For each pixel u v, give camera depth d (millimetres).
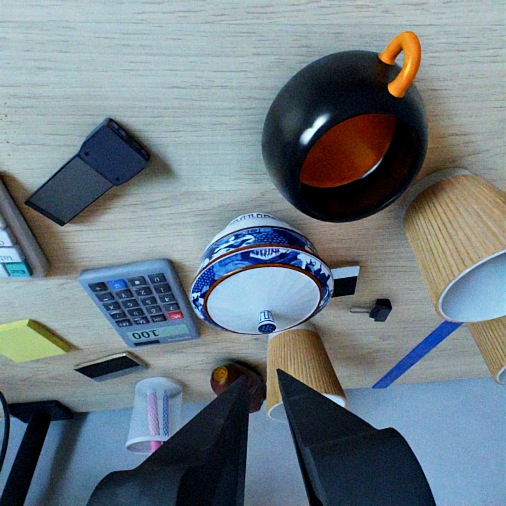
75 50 200
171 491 63
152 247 327
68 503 552
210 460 81
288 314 276
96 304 363
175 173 268
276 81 224
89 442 618
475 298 286
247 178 278
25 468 529
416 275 404
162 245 326
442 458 613
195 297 263
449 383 716
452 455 617
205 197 289
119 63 207
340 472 61
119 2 185
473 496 572
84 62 205
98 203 283
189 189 281
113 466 591
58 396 564
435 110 250
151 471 70
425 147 204
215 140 251
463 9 204
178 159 259
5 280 342
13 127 230
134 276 337
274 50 210
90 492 564
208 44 204
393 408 675
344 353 546
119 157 238
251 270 239
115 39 198
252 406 538
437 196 271
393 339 526
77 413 654
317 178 271
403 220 309
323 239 342
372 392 698
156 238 318
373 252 364
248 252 233
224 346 490
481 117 258
